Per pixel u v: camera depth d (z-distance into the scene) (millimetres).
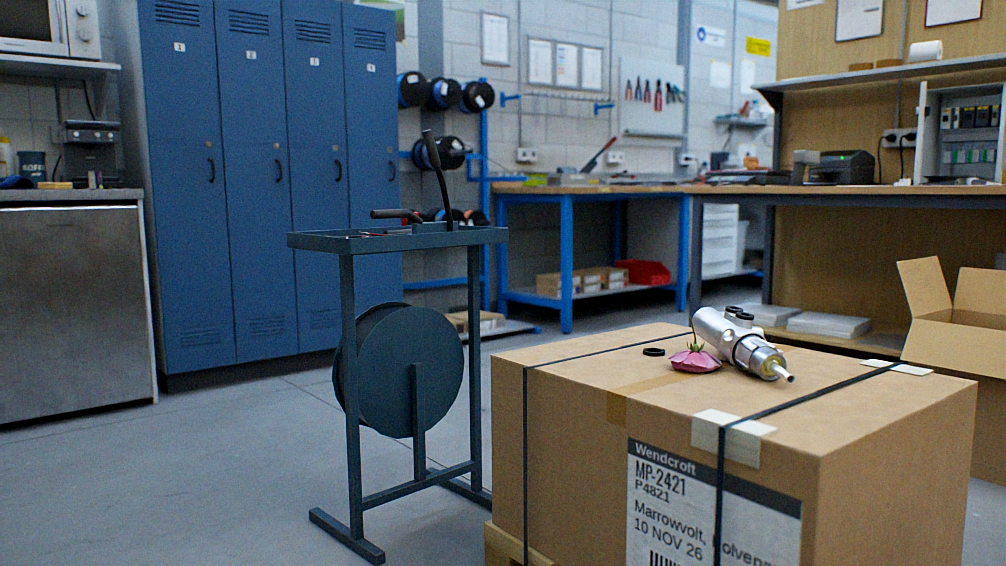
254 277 3256
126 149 3249
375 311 1885
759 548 1055
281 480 2205
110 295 2808
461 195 4575
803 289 3752
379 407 1814
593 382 1329
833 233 3597
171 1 2914
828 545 1008
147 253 3124
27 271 2625
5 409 2627
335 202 3470
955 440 1277
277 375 3429
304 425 2710
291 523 1923
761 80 6605
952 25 3097
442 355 1940
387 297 3714
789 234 3784
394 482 2184
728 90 6294
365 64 3492
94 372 2801
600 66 5243
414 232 1738
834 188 2801
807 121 3646
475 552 1765
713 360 1392
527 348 1609
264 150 3222
